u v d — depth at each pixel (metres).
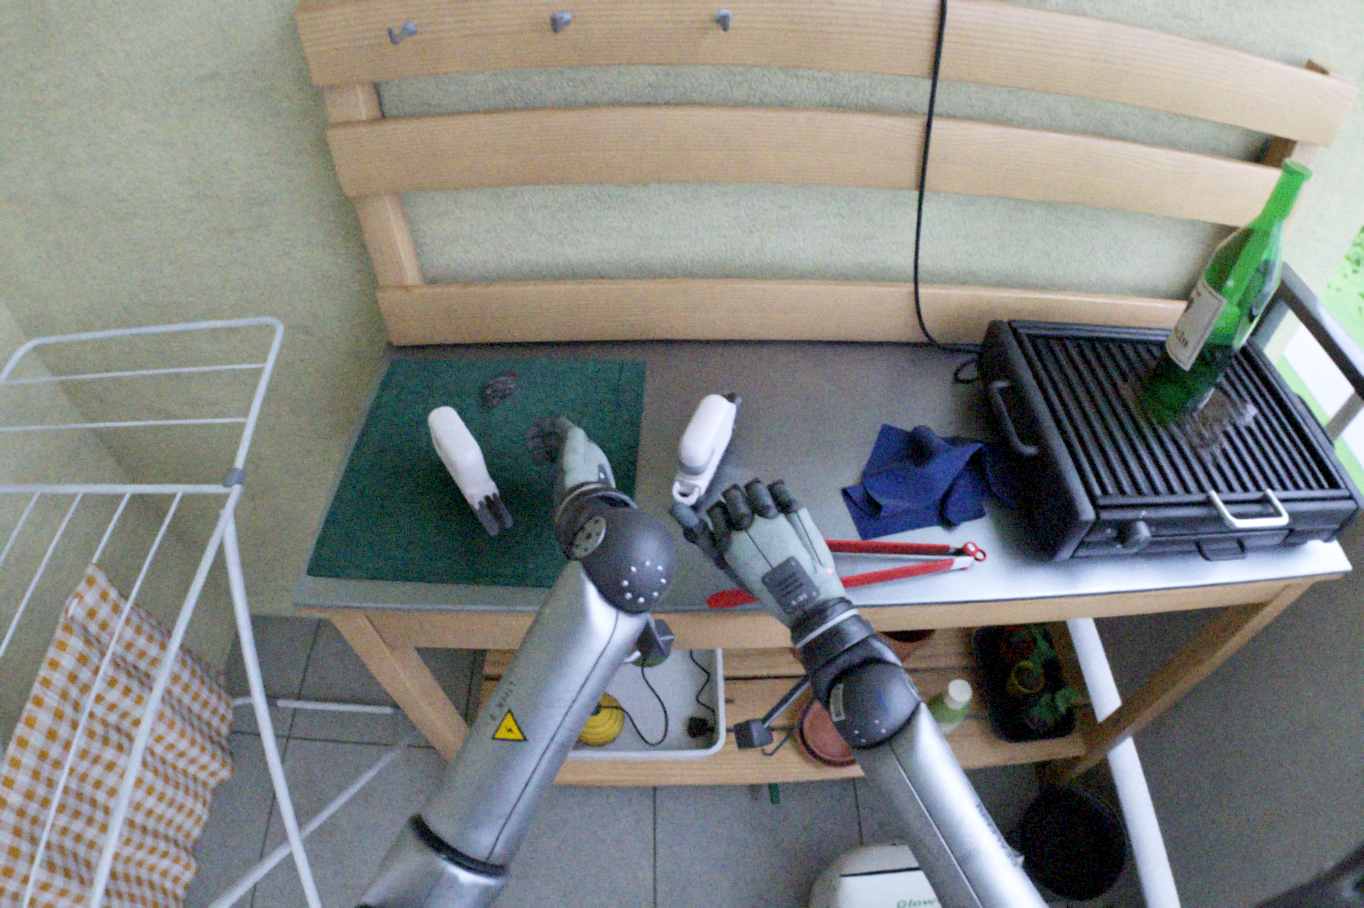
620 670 1.318
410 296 0.835
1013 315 0.894
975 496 0.753
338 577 0.667
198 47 0.631
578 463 0.585
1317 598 0.827
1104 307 0.884
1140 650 1.260
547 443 0.692
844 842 1.302
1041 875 1.165
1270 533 0.683
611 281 0.848
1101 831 1.203
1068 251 0.900
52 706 0.541
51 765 0.530
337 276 0.884
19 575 0.881
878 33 0.625
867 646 0.555
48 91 0.626
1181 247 0.890
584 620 0.456
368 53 0.608
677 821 1.323
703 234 0.875
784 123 0.697
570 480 0.566
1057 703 1.137
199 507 1.241
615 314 0.875
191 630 1.350
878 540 0.722
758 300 0.869
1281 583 0.716
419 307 0.848
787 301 0.871
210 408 1.047
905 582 0.691
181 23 0.607
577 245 0.878
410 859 0.404
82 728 0.518
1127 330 0.835
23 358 0.892
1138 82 0.650
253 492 1.213
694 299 0.864
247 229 0.815
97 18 0.579
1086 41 0.621
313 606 0.651
